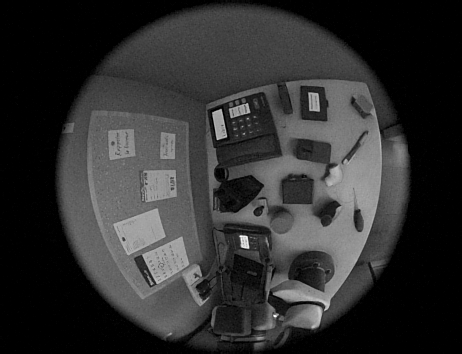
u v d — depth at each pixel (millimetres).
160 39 111
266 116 318
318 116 257
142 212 283
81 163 138
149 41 103
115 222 209
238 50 190
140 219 275
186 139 416
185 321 328
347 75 174
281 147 342
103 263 151
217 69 266
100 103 151
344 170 251
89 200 158
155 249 303
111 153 204
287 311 166
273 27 106
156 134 314
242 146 326
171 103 353
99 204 176
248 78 317
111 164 207
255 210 339
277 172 358
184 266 394
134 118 245
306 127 293
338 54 115
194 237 454
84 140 137
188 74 270
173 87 323
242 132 342
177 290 354
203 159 515
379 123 363
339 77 202
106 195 195
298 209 335
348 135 229
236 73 290
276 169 359
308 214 319
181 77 278
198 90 374
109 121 184
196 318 399
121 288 166
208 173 501
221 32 129
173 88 329
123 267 196
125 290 175
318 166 292
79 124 113
